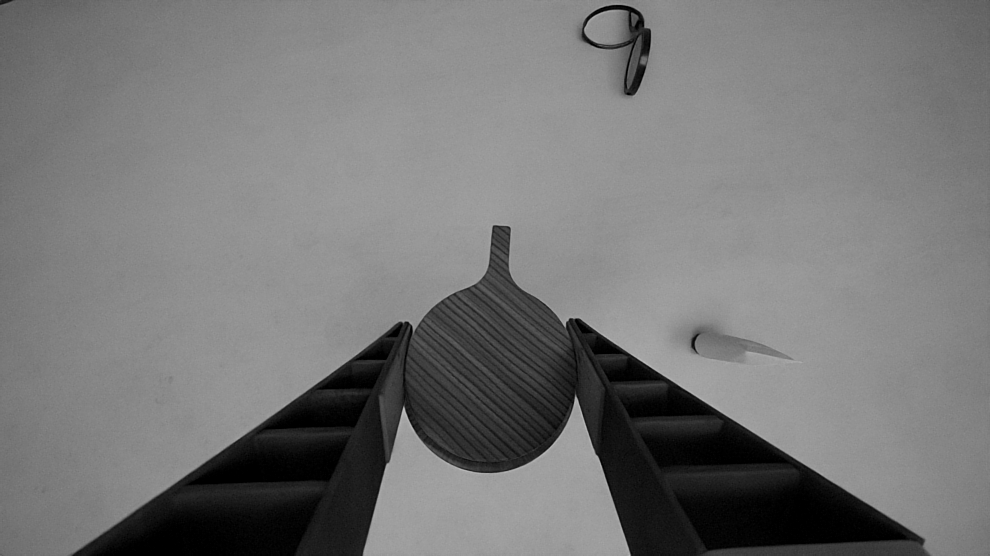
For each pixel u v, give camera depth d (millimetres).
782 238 509
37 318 507
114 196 522
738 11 540
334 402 107
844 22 538
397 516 480
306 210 518
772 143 522
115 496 485
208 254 513
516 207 516
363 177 522
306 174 523
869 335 497
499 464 151
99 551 65
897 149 520
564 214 515
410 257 511
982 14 537
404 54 538
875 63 532
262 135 529
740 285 504
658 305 502
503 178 520
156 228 517
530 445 128
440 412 130
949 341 495
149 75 538
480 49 538
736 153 521
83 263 514
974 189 514
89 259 514
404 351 137
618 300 503
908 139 521
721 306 502
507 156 523
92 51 542
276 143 527
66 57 542
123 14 547
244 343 502
